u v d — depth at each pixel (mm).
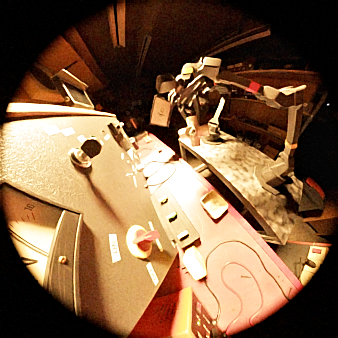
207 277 79
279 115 353
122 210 96
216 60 67
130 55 639
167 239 155
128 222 90
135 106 2981
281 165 148
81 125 68
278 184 163
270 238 106
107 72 829
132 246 59
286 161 117
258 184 240
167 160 442
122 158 213
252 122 701
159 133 3226
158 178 367
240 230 139
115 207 85
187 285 73
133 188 184
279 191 162
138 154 569
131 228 82
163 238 144
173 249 136
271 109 408
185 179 325
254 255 73
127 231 75
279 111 329
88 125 88
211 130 507
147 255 64
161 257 84
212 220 191
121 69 1001
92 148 62
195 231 151
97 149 67
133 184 198
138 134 903
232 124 1154
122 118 2007
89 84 371
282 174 142
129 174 199
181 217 186
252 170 297
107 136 163
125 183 157
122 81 1671
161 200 219
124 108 2756
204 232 174
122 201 110
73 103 77
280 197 151
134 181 217
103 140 135
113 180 117
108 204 76
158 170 404
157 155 506
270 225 118
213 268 93
